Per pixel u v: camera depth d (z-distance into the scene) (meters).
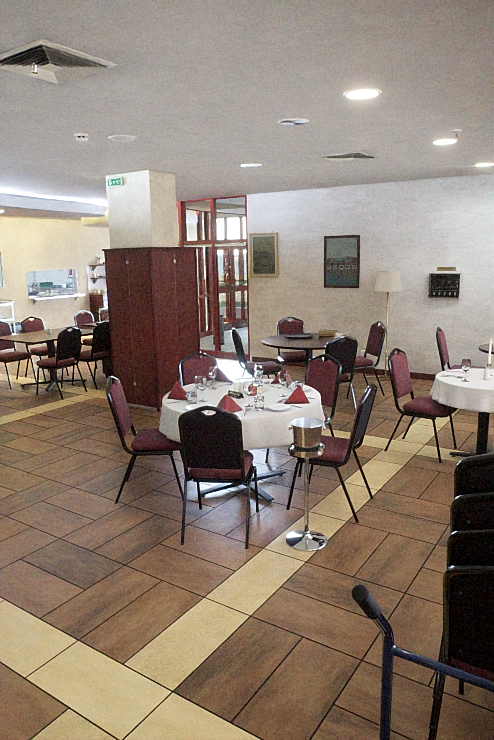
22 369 9.422
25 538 3.718
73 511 4.105
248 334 9.614
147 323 6.547
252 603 2.977
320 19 2.279
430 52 2.684
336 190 8.267
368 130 4.428
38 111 3.611
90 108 3.577
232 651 2.616
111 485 4.561
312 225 8.584
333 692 2.353
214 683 2.419
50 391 7.822
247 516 3.566
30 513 4.084
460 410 6.454
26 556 3.492
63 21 2.234
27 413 6.734
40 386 8.140
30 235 13.234
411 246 7.802
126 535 3.736
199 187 7.984
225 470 3.611
